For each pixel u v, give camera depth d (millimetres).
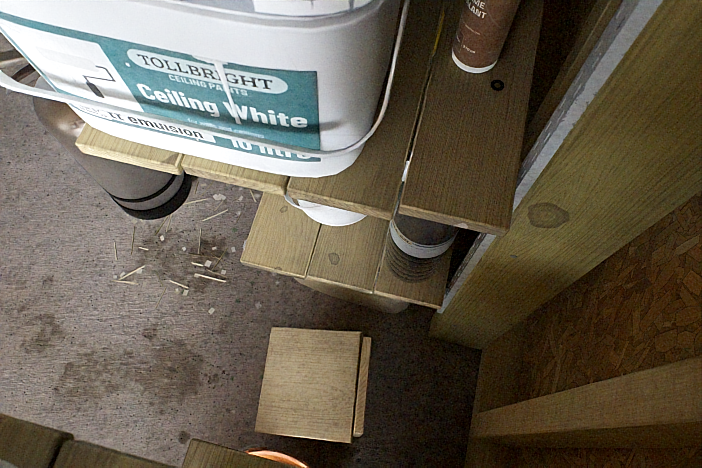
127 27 347
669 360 562
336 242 930
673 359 556
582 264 621
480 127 530
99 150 524
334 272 909
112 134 521
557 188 485
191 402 1110
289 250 924
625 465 602
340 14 308
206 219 1265
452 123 532
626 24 320
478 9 483
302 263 915
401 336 1161
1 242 1248
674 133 381
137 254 1235
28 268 1223
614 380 510
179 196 1238
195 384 1124
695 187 433
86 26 358
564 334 888
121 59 385
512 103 541
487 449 1030
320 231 939
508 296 787
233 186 1301
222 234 1253
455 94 545
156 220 1267
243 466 560
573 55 960
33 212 1276
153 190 1152
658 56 323
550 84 1354
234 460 563
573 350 833
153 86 409
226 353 1148
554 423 636
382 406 1106
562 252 605
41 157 1334
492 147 521
